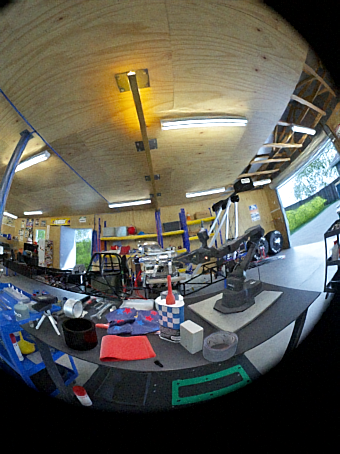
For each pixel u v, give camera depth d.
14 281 2.147
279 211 2.989
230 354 0.094
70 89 0.966
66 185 2.706
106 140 1.683
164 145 1.845
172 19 0.430
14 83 0.677
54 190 2.878
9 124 1.080
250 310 0.250
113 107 1.243
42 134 1.393
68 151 1.776
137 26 0.508
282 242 2.546
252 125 1.364
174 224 3.783
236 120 1.262
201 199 4.208
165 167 2.368
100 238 3.934
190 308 0.471
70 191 2.990
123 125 1.483
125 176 2.566
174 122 1.385
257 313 0.207
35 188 2.700
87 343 0.214
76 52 0.648
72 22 0.384
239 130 1.496
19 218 5.617
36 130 1.300
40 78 0.759
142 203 4.068
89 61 0.754
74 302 0.438
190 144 1.830
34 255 4.582
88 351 0.191
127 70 0.883
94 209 4.352
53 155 1.798
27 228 5.255
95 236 4.048
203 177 2.793
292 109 1.381
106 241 4.396
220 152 1.990
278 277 1.230
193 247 3.781
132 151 1.930
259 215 3.586
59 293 2.358
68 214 4.844
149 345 0.240
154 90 1.086
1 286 0.526
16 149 1.150
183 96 1.136
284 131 1.950
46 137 1.455
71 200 3.515
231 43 0.497
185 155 2.069
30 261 3.802
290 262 1.414
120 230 4.232
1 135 1.170
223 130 1.536
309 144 1.285
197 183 3.056
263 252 2.652
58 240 4.712
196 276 1.765
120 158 2.059
